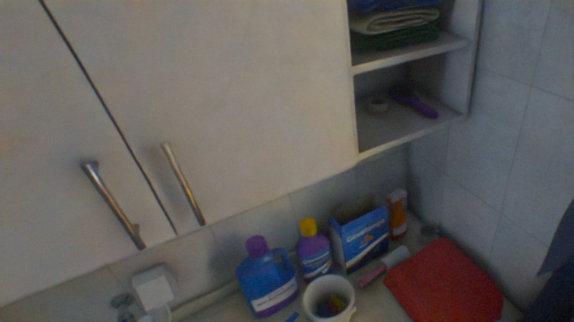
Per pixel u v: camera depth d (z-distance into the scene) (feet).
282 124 2.087
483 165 3.297
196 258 3.382
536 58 2.442
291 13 1.804
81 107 1.508
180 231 2.048
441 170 3.912
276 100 1.990
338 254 3.909
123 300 3.128
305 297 3.357
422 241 4.294
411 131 2.911
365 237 3.819
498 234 3.466
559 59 2.304
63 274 1.804
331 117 2.264
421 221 4.661
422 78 3.468
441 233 4.399
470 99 3.133
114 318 3.205
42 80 1.403
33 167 1.522
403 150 4.331
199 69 1.688
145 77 1.581
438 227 4.410
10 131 1.428
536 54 2.431
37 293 2.739
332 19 1.945
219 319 3.560
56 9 1.331
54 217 1.656
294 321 3.519
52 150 1.527
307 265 3.652
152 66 1.575
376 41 2.511
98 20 1.405
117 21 1.437
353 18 2.443
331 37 1.994
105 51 1.462
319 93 2.127
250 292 3.264
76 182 1.633
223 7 1.619
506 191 3.159
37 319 2.837
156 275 3.076
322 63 2.041
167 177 1.853
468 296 3.459
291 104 2.056
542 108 2.542
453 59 3.009
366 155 2.700
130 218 1.849
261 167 2.148
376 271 3.866
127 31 1.469
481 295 3.441
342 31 2.014
